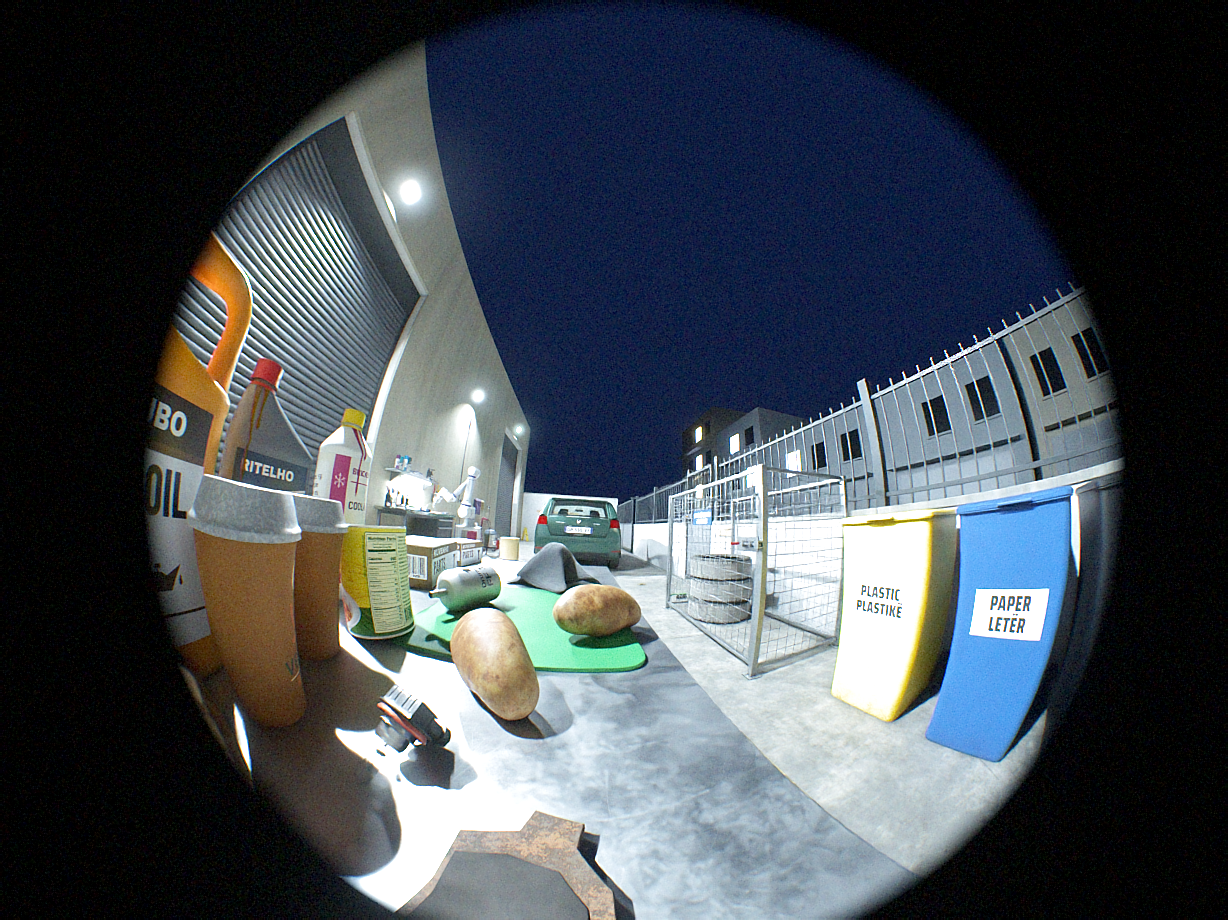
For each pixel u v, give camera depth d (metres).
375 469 2.411
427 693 0.113
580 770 0.083
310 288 0.849
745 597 2.269
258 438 0.075
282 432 0.104
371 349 2.093
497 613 0.168
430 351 3.279
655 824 0.051
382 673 0.111
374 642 0.144
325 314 1.184
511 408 8.857
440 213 2.075
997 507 0.347
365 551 0.156
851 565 0.976
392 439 2.725
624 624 0.273
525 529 11.574
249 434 0.065
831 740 0.573
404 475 2.869
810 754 0.541
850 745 0.500
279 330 0.691
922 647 0.562
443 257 2.703
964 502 0.730
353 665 0.100
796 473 1.511
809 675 1.129
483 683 0.112
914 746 0.310
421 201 1.576
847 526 1.028
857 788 0.287
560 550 0.543
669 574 2.822
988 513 0.368
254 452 0.072
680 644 1.817
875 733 0.496
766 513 1.409
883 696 0.600
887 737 0.439
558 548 0.544
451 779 0.055
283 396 0.956
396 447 2.839
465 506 3.441
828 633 1.522
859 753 0.437
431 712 0.076
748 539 1.515
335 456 0.201
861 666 0.774
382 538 0.172
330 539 0.113
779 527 2.393
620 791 0.071
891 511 1.238
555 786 0.070
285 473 0.110
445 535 3.645
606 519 5.109
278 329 0.675
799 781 0.428
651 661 0.218
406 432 3.048
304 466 0.135
